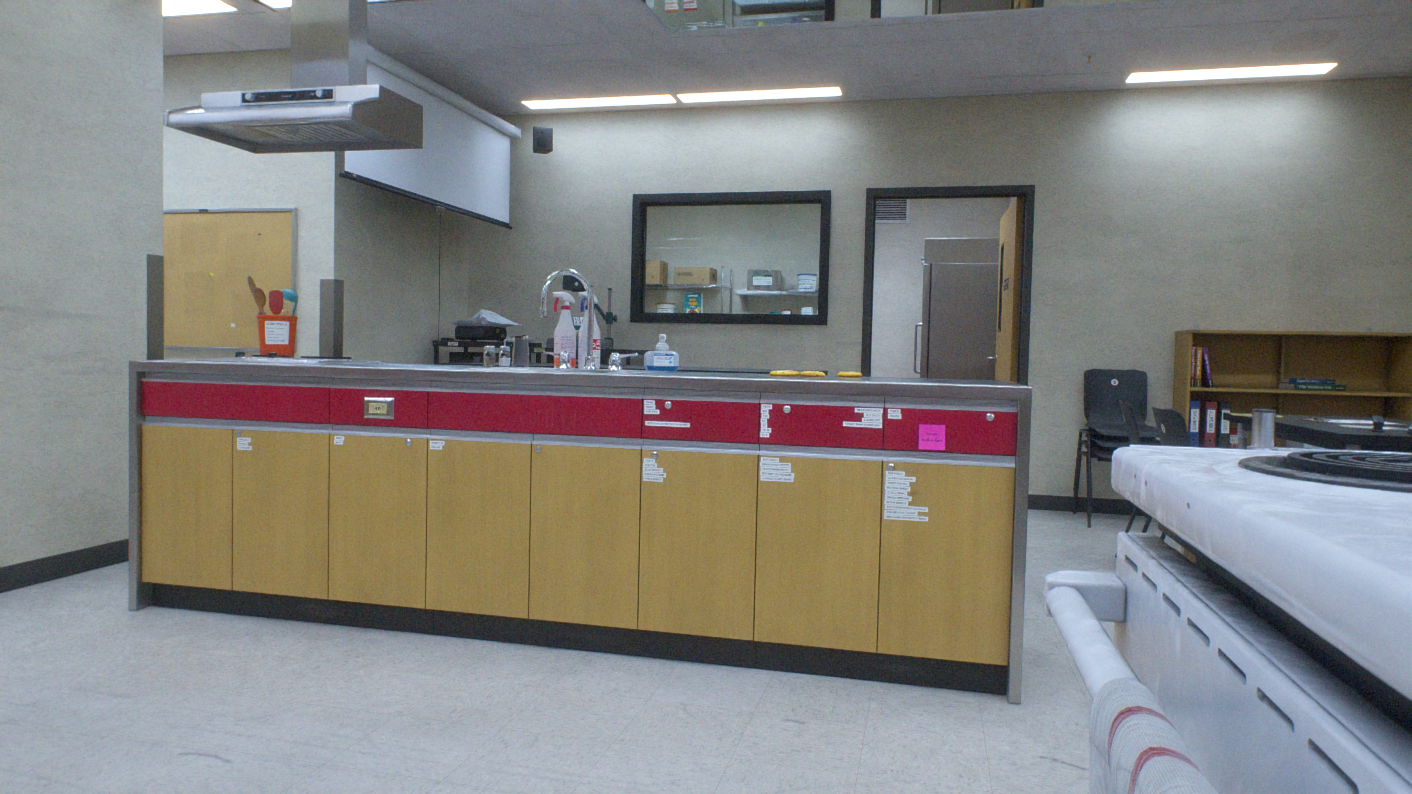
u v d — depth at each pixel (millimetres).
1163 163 5895
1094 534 5298
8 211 3555
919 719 2522
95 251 3926
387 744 2287
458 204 6095
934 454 2712
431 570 3098
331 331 5500
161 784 2058
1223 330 5537
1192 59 5326
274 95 3424
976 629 2683
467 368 3146
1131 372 5923
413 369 3066
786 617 2815
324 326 5510
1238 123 5787
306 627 3217
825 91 6148
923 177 6249
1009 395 2620
